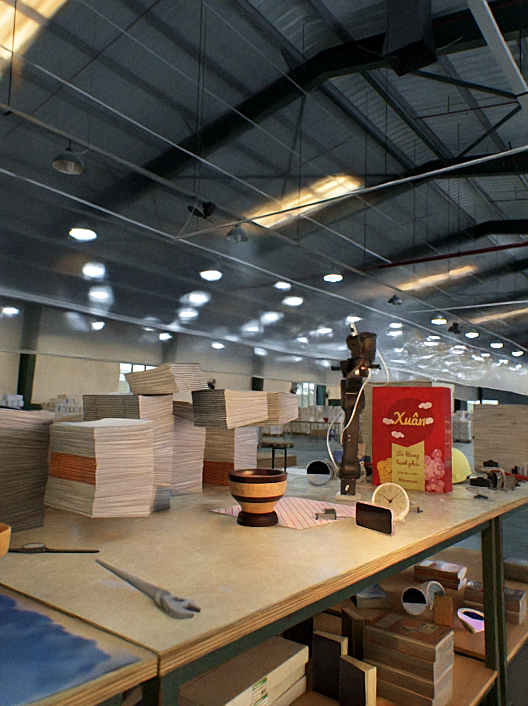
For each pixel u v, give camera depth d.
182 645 0.777
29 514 1.450
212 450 2.425
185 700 1.472
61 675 0.676
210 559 1.200
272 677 1.624
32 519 1.459
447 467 2.398
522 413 3.231
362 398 2.056
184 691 1.499
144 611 0.888
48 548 1.244
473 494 2.357
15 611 0.879
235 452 2.361
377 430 2.560
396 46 9.234
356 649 1.949
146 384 1.771
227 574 1.095
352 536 1.467
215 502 1.933
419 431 2.445
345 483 2.093
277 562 1.192
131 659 0.721
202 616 0.872
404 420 2.491
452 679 1.922
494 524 2.091
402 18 9.306
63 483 1.406
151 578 1.057
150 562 1.165
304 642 2.038
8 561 1.153
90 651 0.742
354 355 1.796
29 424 1.454
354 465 2.081
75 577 1.054
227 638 0.843
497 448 3.290
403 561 1.450
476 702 1.836
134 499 1.387
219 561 1.186
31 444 1.463
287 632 2.011
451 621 2.376
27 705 0.612
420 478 2.419
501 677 2.087
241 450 2.395
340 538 1.439
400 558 1.349
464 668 2.009
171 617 0.865
